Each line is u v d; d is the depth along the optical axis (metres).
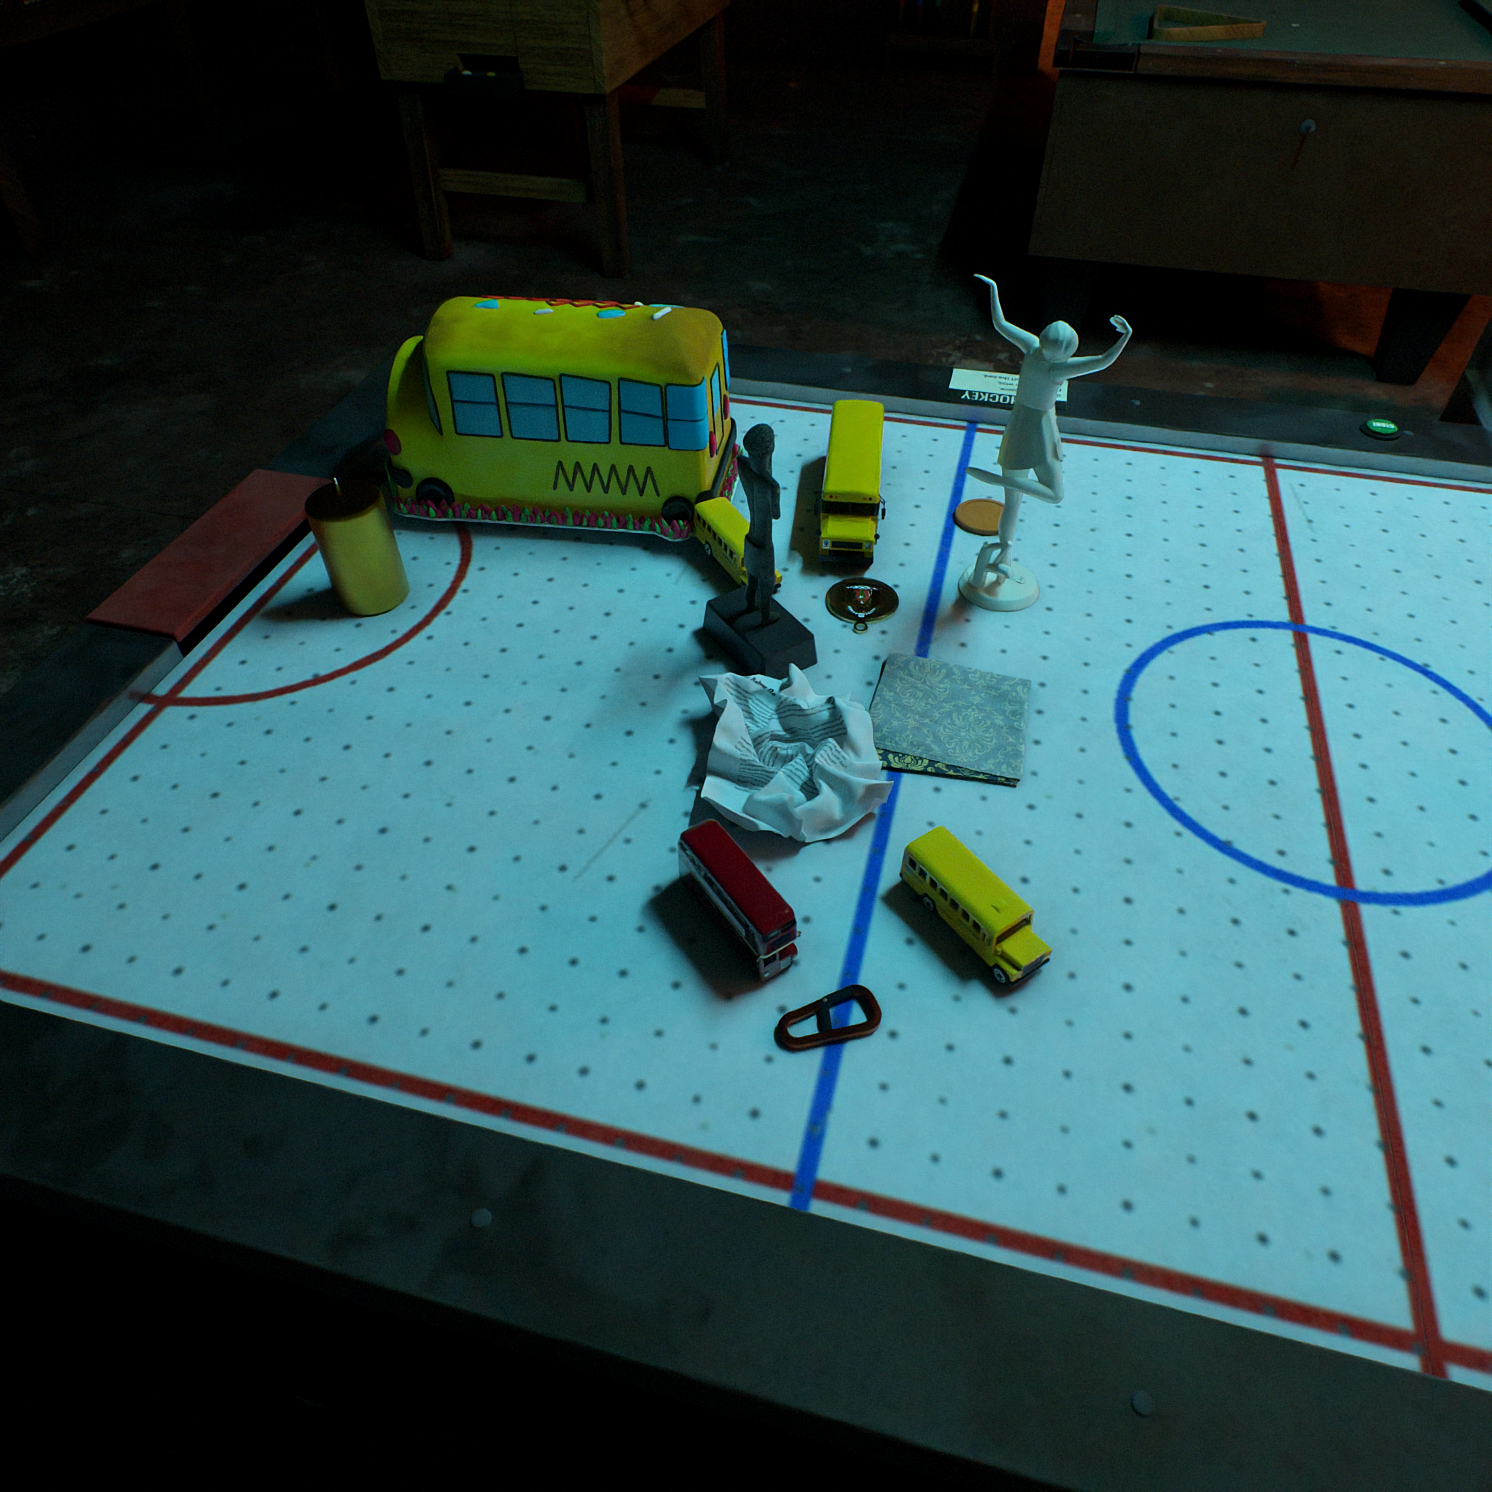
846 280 3.553
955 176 4.342
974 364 3.094
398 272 3.610
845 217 3.994
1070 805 0.811
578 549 1.060
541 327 0.995
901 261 3.674
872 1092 0.643
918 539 1.072
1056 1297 0.540
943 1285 0.544
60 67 4.315
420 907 0.743
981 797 0.817
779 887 0.755
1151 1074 0.651
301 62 4.996
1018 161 4.485
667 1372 0.517
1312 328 3.271
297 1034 0.672
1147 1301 0.539
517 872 0.765
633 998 0.690
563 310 1.018
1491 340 2.644
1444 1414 0.502
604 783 0.829
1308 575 1.026
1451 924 0.731
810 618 0.979
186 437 2.793
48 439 2.786
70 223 3.962
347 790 0.824
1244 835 0.789
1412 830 0.793
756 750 0.846
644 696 0.902
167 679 0.919
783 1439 0.550
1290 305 3.398
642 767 0.841
